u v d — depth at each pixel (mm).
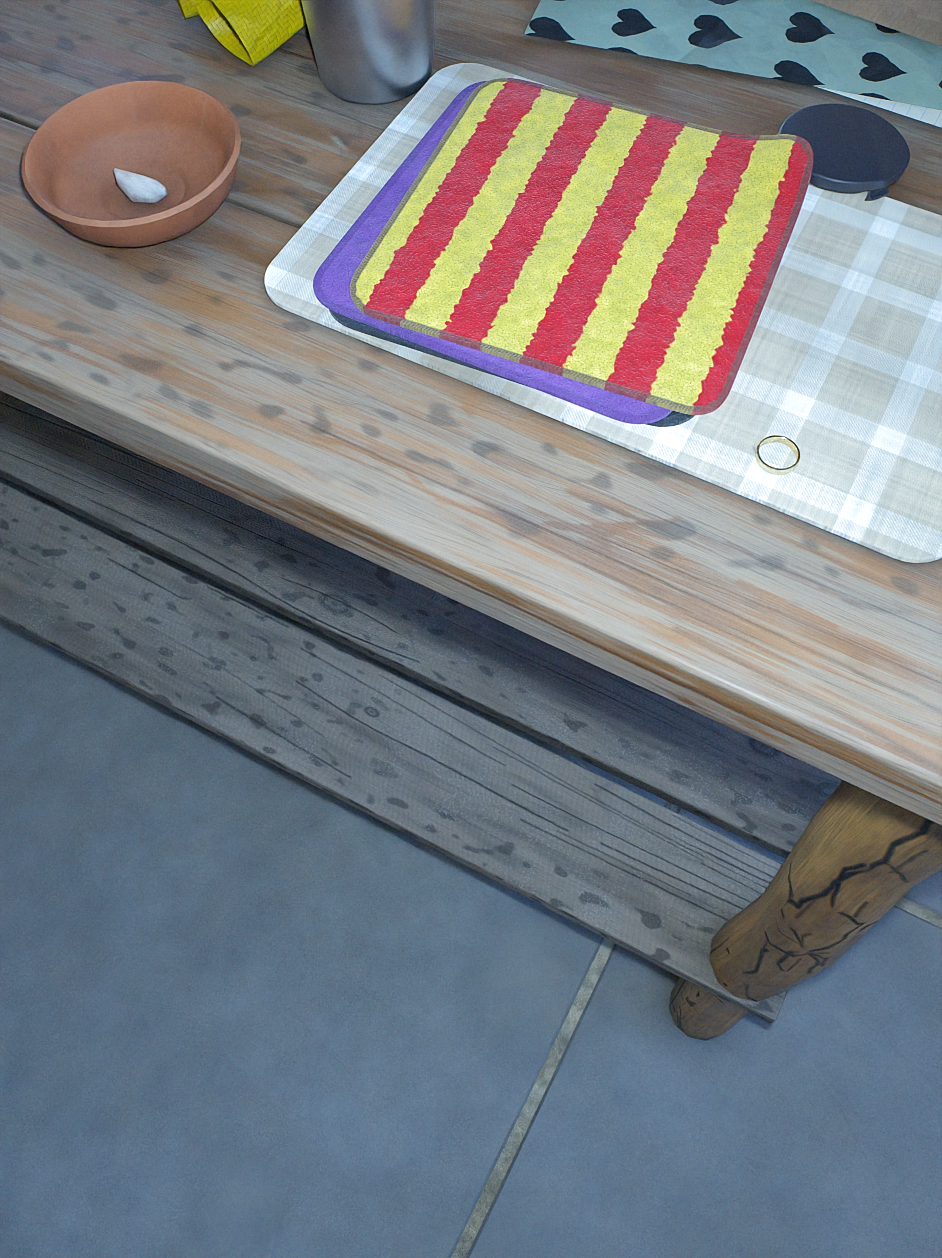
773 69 601
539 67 612
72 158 559
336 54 571
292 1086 1156
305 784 1317
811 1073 1153
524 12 637
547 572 454
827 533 461
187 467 512
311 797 1309
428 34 578
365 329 509
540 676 1083
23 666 1398
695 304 508
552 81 606
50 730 1355
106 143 568
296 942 1228
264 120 594
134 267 542
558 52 619
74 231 524
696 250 524
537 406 489
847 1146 1119
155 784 1319
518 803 1022
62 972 1215
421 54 582
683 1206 1095
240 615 1121
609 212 538
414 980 1206
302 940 1229
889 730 418
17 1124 1140
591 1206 1097
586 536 462
